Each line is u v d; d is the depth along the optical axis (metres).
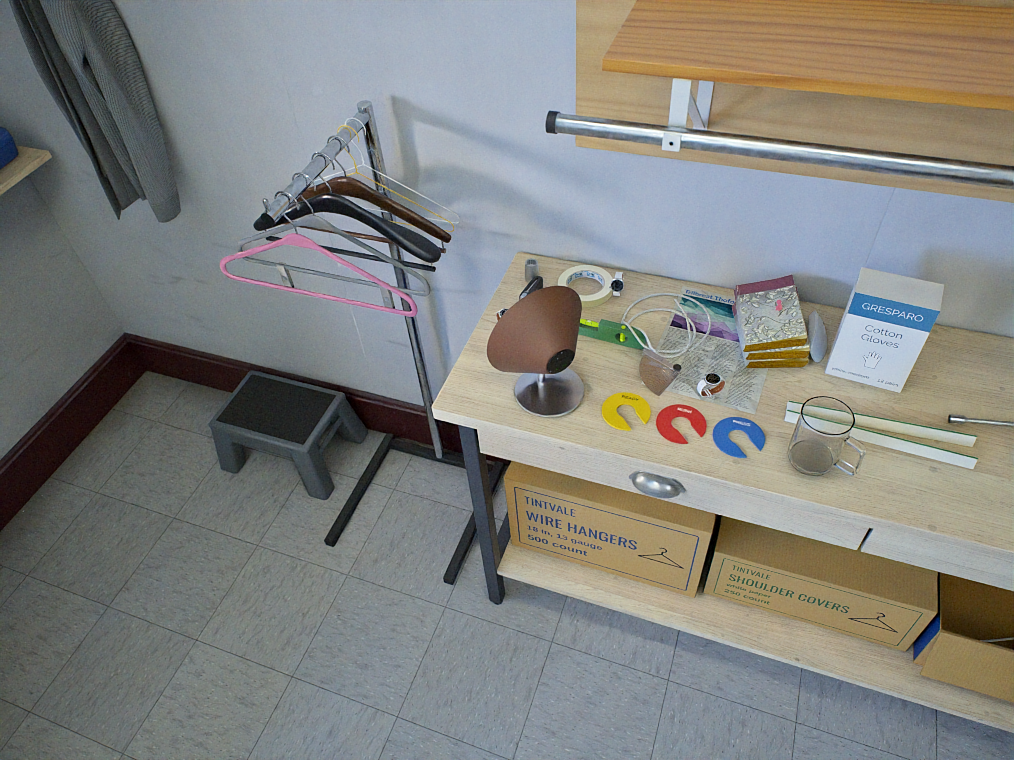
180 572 2.177
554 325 1.274
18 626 2.100
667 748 1.766
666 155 1.388
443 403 1.412
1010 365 1.374
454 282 1.860
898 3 1.055
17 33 1.776
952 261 1.358
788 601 1.700
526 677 1.901
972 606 1.733
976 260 1.341
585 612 2.006
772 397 1.364
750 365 1.409
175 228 2.104
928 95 0.899
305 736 1.844
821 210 1.377
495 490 2.289
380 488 2.325
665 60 0.991
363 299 2.035
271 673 1.957
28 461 2.361
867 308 1.257
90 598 2.142
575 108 1.404
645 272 1.625
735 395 1.373
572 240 1.633
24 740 1.887
